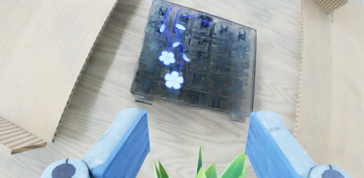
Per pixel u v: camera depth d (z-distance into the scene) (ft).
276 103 0.829
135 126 0.273
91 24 0.635
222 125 0.745
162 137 0.680
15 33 0.601
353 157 0.887
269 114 0.290
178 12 0.708
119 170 0.224
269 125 0.266
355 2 1.109
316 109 0.831
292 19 0.969
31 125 0.530
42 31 0.617
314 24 0.942
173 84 0.647
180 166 0.674
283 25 0.940
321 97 0.865
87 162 0.199
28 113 0.538
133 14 0.748
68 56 0.599
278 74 0.864
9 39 0.591
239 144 0.746
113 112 0.656
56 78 0.576
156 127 0.683
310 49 0.879
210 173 0.550
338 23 1.066
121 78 0.687
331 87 0.927
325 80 0.905
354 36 1.098
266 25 0.907
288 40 0.926
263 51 0.868
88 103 0.640
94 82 0.659
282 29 0.931
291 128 0.824
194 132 0.712
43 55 0.593
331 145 0.855
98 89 0.658
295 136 0.745
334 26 1.052
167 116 0.700
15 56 0.585
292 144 0.227
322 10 1.021
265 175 0.243
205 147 0.711
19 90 0.555
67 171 0.180
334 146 0.860
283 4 0.976
